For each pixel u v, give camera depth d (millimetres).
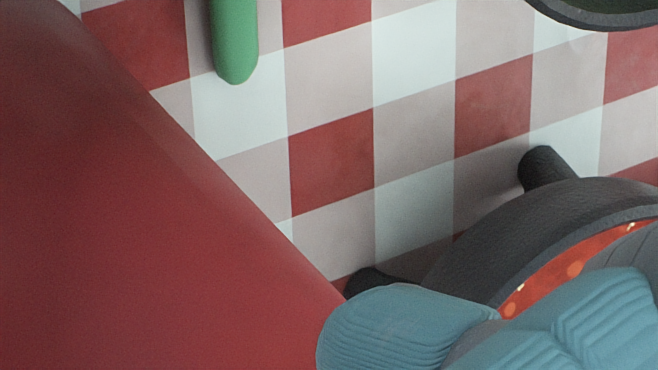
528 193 492
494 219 485
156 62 447
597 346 129
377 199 512
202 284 324
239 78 456
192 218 341
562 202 481
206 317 318
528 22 509
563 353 129
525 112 527
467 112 514
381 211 515
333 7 469
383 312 180
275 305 324
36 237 337
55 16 404
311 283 339
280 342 314
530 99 525
